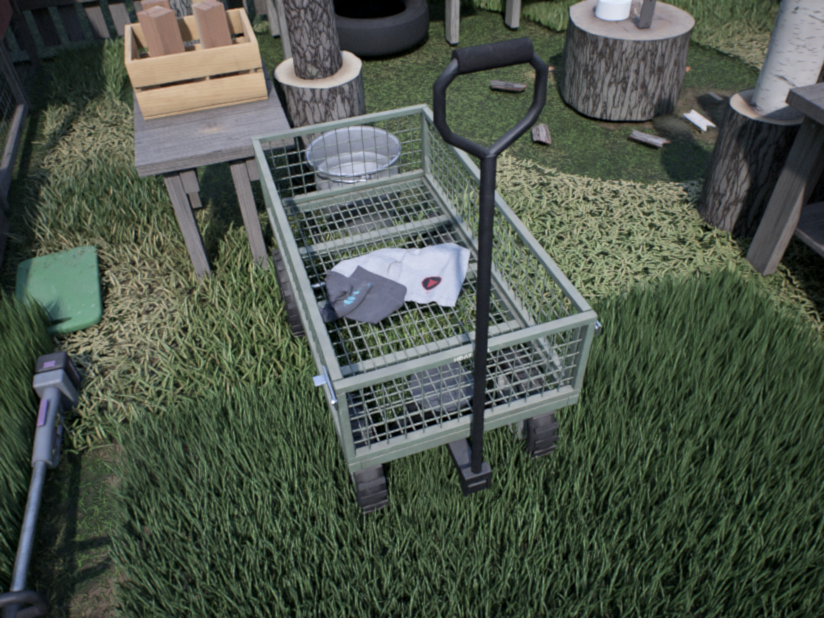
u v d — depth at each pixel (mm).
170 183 1769
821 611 1248
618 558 1274
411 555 1358
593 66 2611
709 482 1403
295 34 2063
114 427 1545
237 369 1701
